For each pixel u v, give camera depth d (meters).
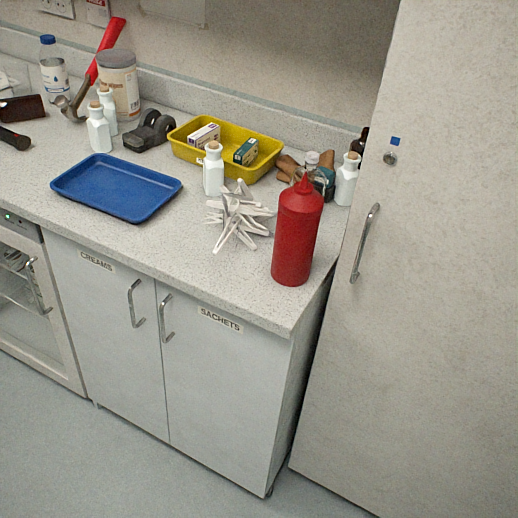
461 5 0.616
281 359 1.011
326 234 1.104
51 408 1.726
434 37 0.651
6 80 1.534
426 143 0.737
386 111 0.738
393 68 0.698
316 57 1.226
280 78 1.305
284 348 0.985
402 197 0.807
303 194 0.854
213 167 1.127
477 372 0.944
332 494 1.572
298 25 1.202
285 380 1.047
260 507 1.529
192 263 1.007
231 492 1.556
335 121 1.300
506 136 0.678
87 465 1.589
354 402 1.180
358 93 1.227
